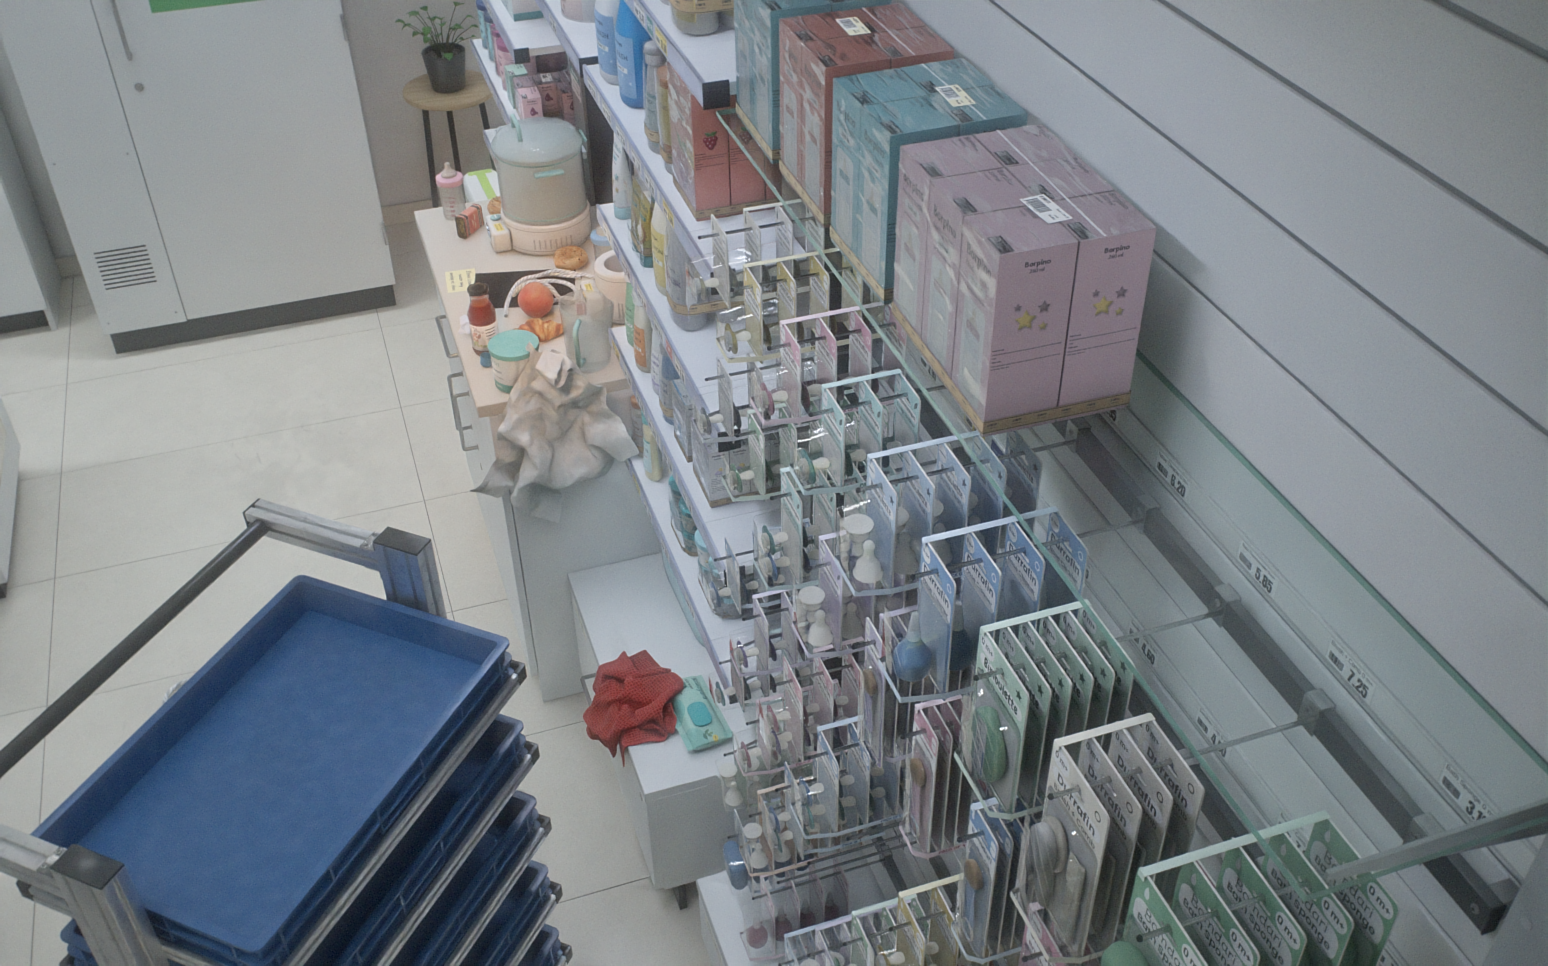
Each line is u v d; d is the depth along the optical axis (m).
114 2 4.168
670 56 2.037
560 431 3.140
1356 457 1.184
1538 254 0.960
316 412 4.612
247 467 4.389
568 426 3.148
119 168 4.490
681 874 3.081
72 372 4.793
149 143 4.476
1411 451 1.119
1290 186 1.191
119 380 4.756
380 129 5.357
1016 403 1.348
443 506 4.241
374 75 5.235
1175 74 1.313
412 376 4.769
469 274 3.495
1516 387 1.003
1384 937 1.123
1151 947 1.138
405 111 5.349
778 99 1.759
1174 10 1.300
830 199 1.657
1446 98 1.008
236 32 4.374
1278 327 1.246
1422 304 1.073
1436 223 1.042
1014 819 1.450
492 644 2.244
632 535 3.414
